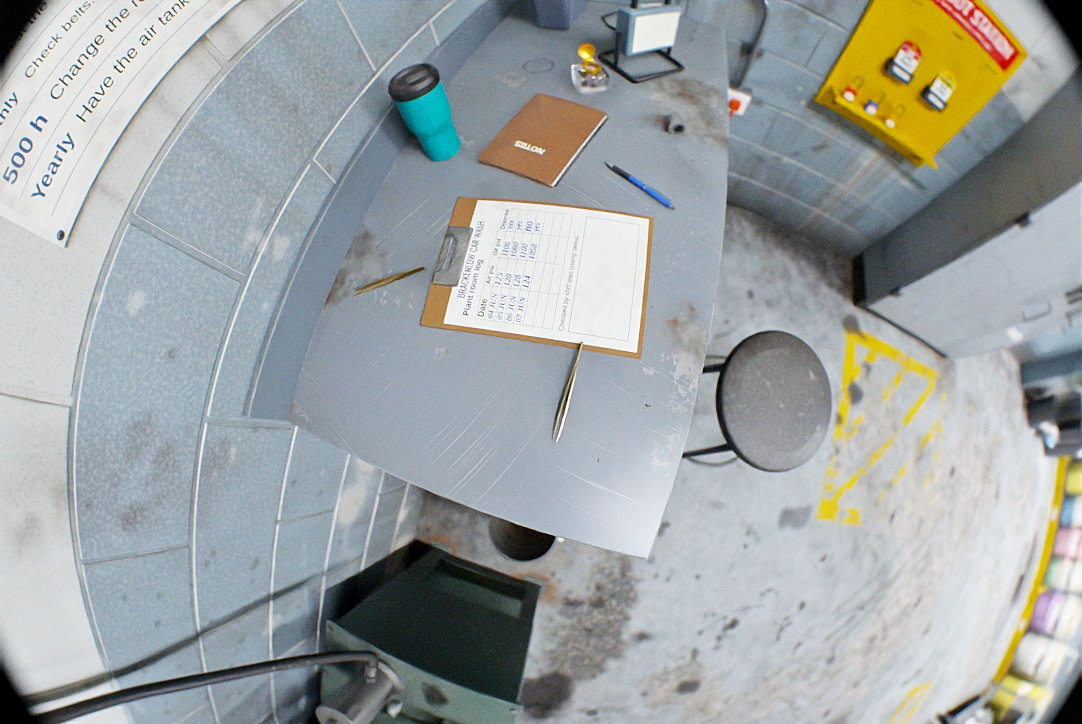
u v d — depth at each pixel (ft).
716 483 3.953
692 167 1.651
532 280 1.573
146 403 0.752
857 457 3.773
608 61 1.829
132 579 0.576
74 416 0.419
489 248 1.621
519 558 3.222
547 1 1.717
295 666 1.103
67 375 0.383
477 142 1.786
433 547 4.056
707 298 1.514
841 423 3.896
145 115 0.406
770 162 3.477
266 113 0.903
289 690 1.592
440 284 1.590
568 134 1.702
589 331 1.510
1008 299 1.648
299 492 1.832
